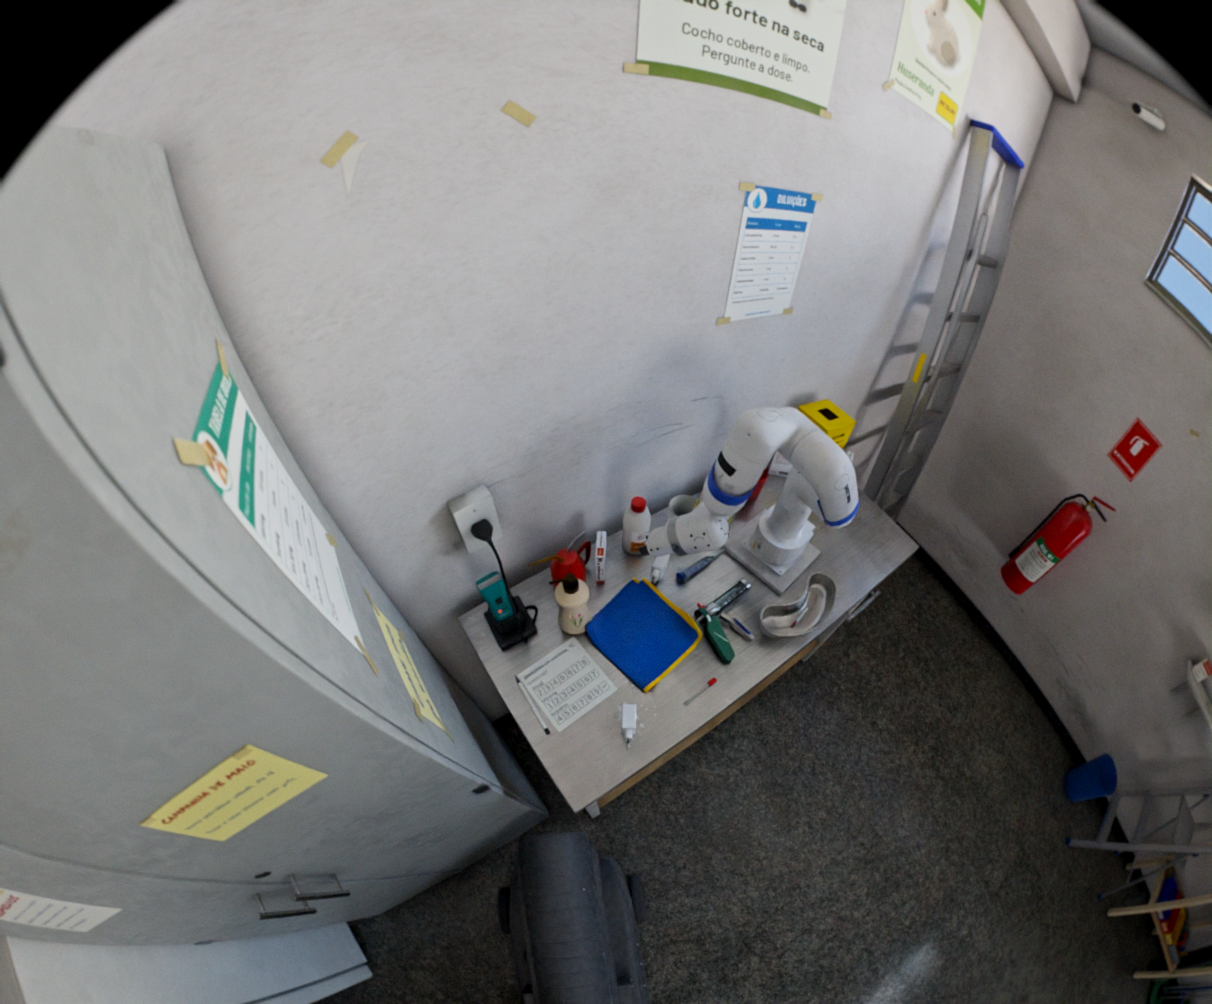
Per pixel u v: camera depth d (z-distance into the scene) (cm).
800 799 160.9
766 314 78.5
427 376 51.6
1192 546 77.9
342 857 54.4
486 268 43.5
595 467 89.7
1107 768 142.8
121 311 8.1
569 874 103.8
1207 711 76.9
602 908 107.2
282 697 23.9
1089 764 147.2
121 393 9.3
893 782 164.6
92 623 10.1
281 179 18.7
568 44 19.5
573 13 15.2
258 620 20.7
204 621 15.9
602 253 50.3
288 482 38.4
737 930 135.8
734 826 155.3
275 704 23.8
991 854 146.5
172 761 19.0
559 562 90.1
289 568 29.7
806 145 43.6
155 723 16.3
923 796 161.4
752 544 105.9
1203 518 69.0
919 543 221.6
